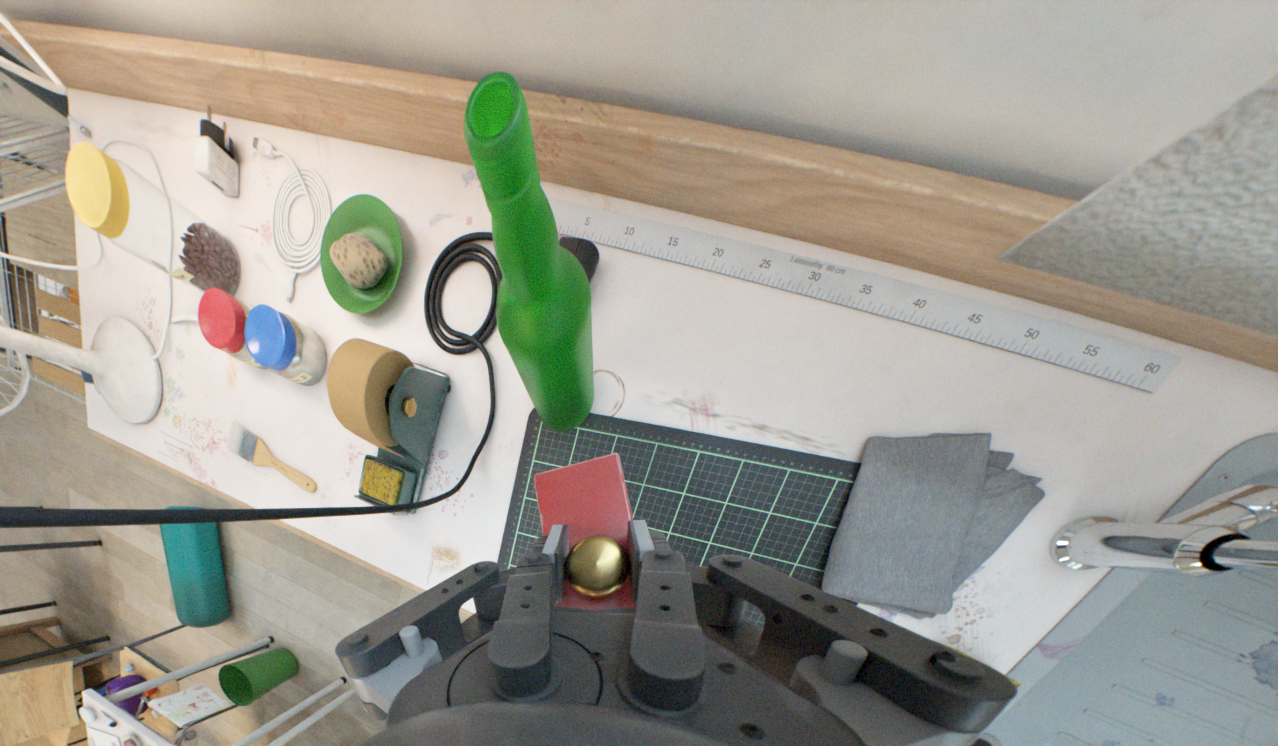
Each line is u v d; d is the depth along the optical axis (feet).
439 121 1.101
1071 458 0.968
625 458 1.317
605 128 0.933
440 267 1.326
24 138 1.688
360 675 0.266
